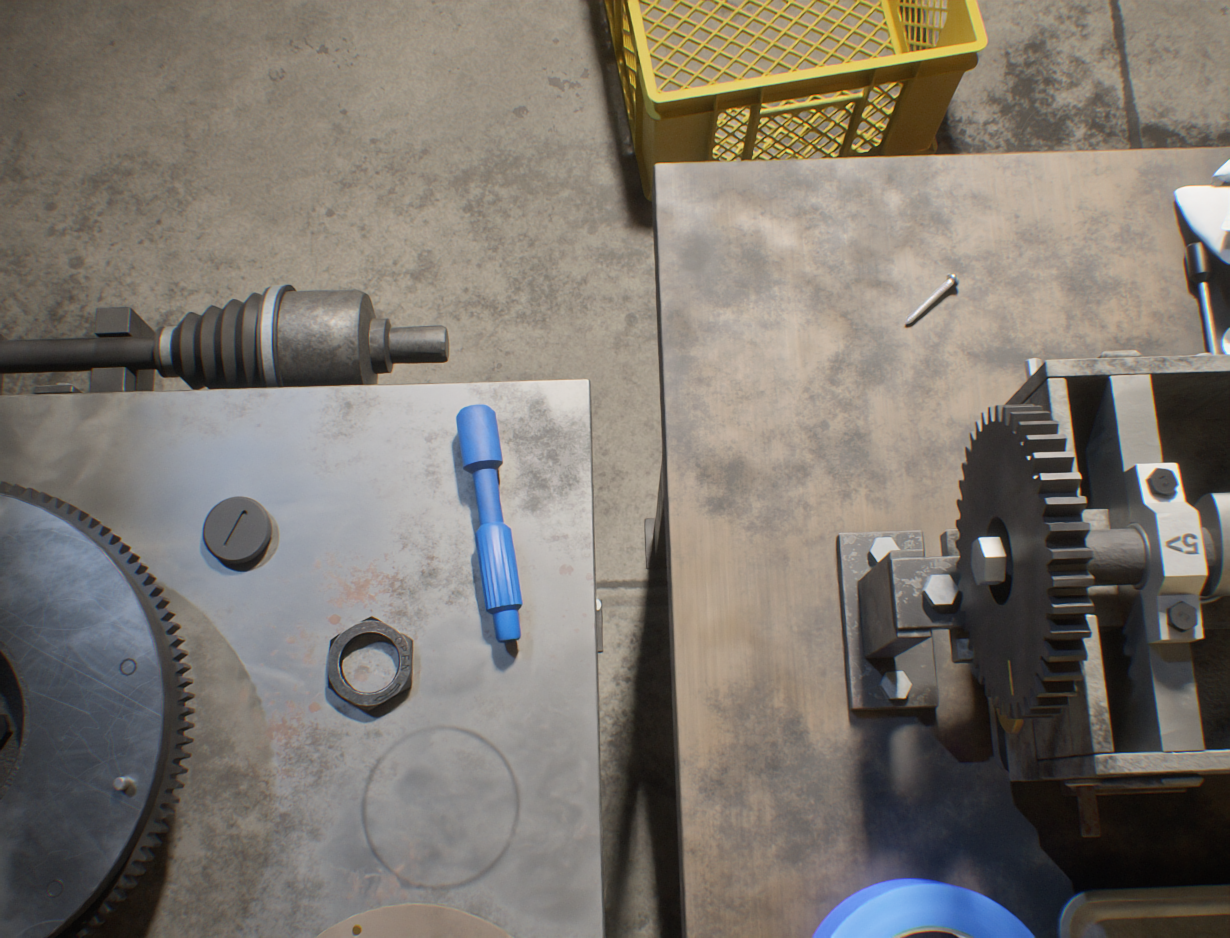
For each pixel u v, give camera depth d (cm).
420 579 72.1
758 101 146.3
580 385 75.3
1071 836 60.8
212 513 72.3
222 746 69.6
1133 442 49.5
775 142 158.0
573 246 164.8
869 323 67.8
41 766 62.2
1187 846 60.7
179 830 68.4
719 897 60.0
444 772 69.3
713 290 68.3
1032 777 53.4
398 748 69.6
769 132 155.5
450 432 74.5
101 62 171.9
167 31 173.2
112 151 168.3
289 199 166.5
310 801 68.9
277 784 69.1
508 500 73.4
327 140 168.8
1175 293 68.3
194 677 70.6
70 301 162.6
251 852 68.1
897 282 68.4
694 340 67.5
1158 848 60.6
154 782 62.3
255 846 68.2
